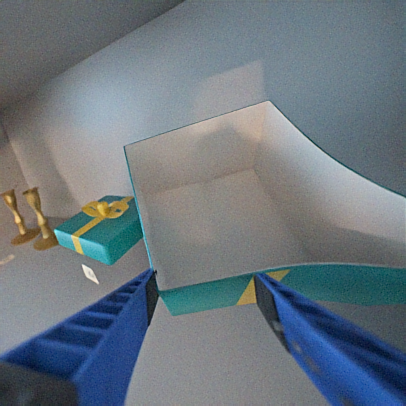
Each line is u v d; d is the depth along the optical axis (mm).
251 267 216
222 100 323
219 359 239
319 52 252
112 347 78
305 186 186
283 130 193
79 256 503
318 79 258
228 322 269
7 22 208
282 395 215
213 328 268
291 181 202
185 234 254
